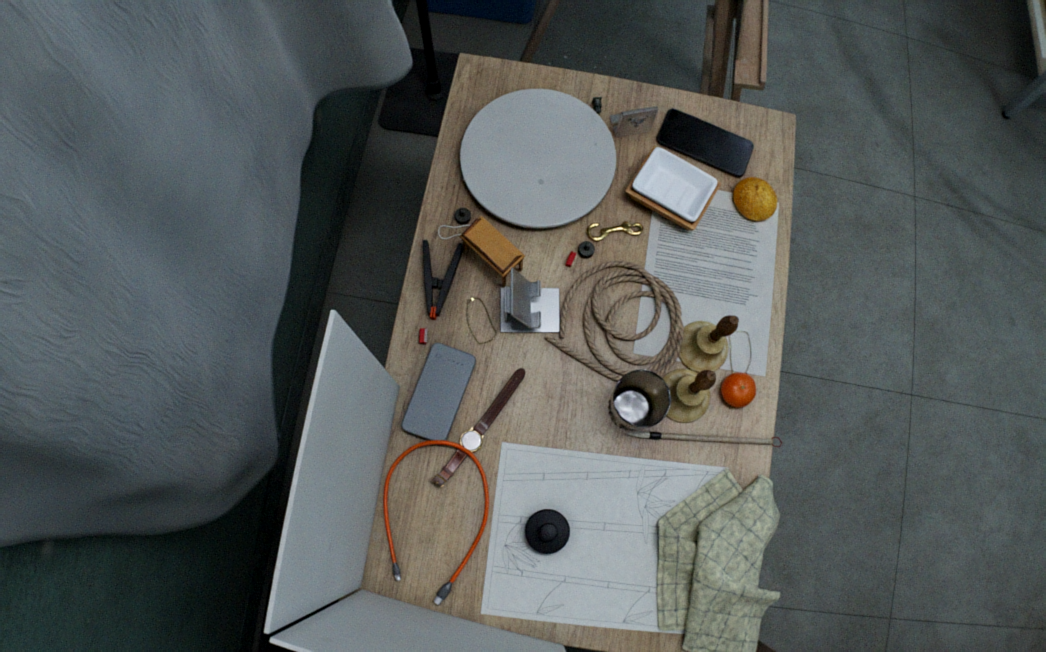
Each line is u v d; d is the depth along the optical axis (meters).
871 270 1.902
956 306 1.886
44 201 0.440
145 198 0.600
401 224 1.891
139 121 0.551
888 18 2.113
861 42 2.083
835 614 1.688
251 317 0.894
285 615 0.635
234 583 1.485
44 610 0.785
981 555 1.726
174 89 0.603
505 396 1.049
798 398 1.813
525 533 1.003
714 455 1.056
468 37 2.033
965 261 1.920
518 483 1.039
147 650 1.087
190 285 0.725
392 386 1.005
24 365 0.429
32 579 0.757
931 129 2.018
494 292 1.104
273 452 0.930
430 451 1.047
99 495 0.657
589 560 1.016
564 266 1.117
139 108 0.550
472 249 1.119
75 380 0.491
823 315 1.867
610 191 1.148
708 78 1.585
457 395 1.050
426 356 1.079
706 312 1.106
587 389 1.074
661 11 2.076
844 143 1.991
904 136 2.007
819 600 1.696
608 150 1.137
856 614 1.688
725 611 0.981
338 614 0.776
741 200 1.124
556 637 0.990
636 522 1.030
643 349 1.089
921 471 1.776
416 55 2.003
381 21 0.950
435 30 2.037
